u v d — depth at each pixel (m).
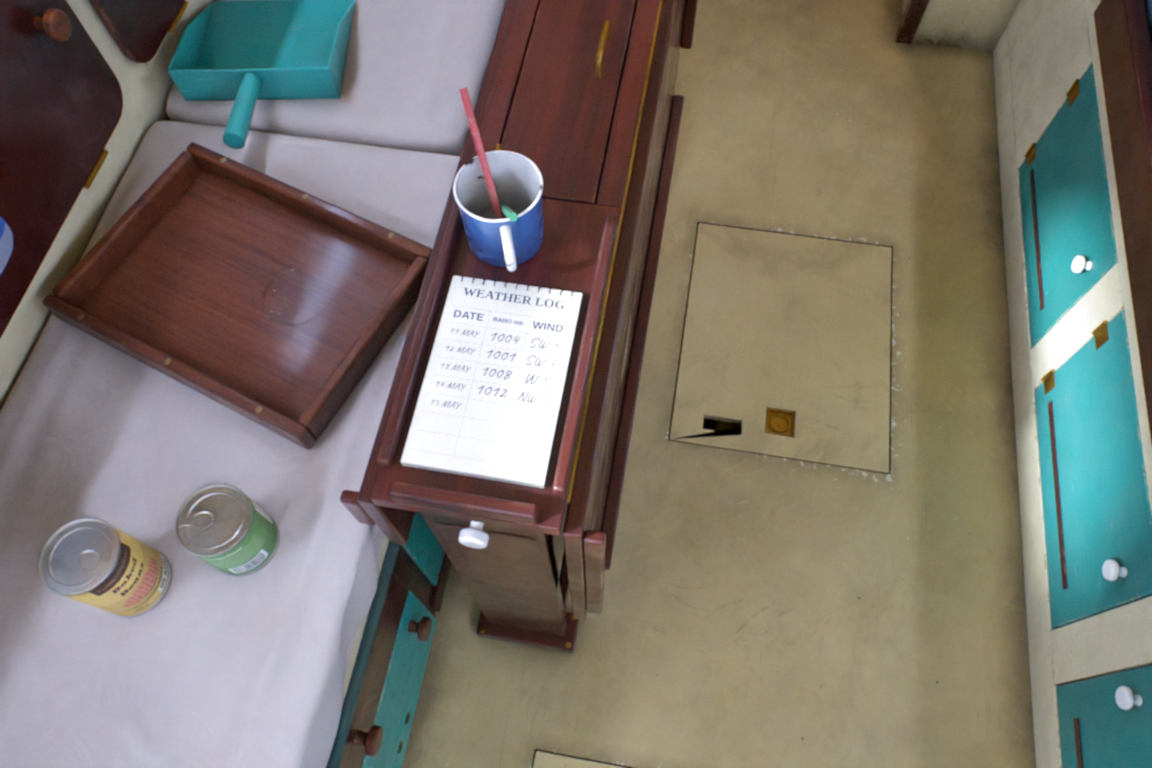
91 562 0.784
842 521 1.451
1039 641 1.319
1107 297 1.268
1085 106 1.433
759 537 1.442
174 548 0.898
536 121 0.921
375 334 0.962
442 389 0.768
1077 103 1.464
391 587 1.043
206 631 0.855
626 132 0.911
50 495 0.929
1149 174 1.169
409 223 1.083
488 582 1.065
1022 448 1.477
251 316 1.011
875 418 1.536
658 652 1.362
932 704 1.319
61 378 0.990
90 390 0.985
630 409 1.208
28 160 0.959
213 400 0.977
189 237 1.064
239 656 0.845
